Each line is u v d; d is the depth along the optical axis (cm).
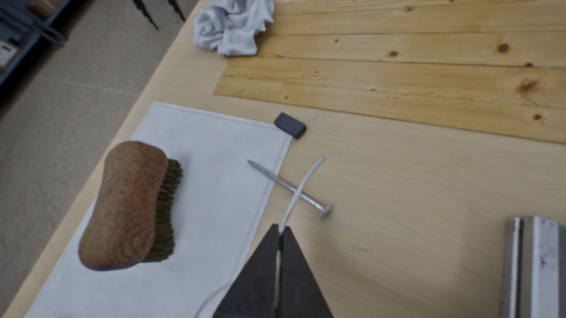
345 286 18.3
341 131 23.7
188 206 26.8
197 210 26.1
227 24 36.4
